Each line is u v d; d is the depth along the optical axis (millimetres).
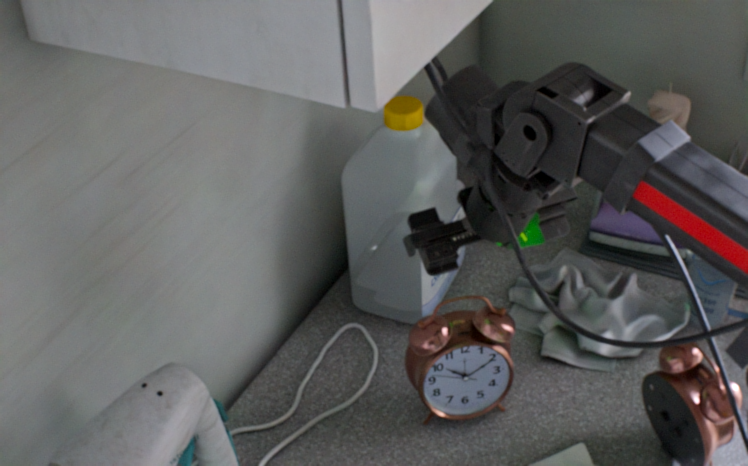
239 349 1018
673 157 545
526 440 938
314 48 473
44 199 671
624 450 914
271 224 1009
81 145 694
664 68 1298
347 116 1104
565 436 938
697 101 1299
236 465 834
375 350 1056
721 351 1016
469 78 664
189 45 522
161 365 882
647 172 544
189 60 530
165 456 672
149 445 665
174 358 901
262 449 951
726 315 1065
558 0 1328
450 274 1125
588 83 597
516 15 1385
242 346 1022
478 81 665
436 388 937
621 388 986
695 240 538
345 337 1084
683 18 1230
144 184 784
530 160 609
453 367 926
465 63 1420
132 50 553
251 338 1037
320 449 947
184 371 727
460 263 1159
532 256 1184
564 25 1349
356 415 984
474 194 717
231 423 983
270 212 1000
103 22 551
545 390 994
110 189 743
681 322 1051
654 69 1309
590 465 892
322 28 462
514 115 609
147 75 745
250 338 1035
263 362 1079
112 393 818
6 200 632
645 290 1115
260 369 1077
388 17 461
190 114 817
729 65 1232
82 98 680
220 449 795
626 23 1288
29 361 699
